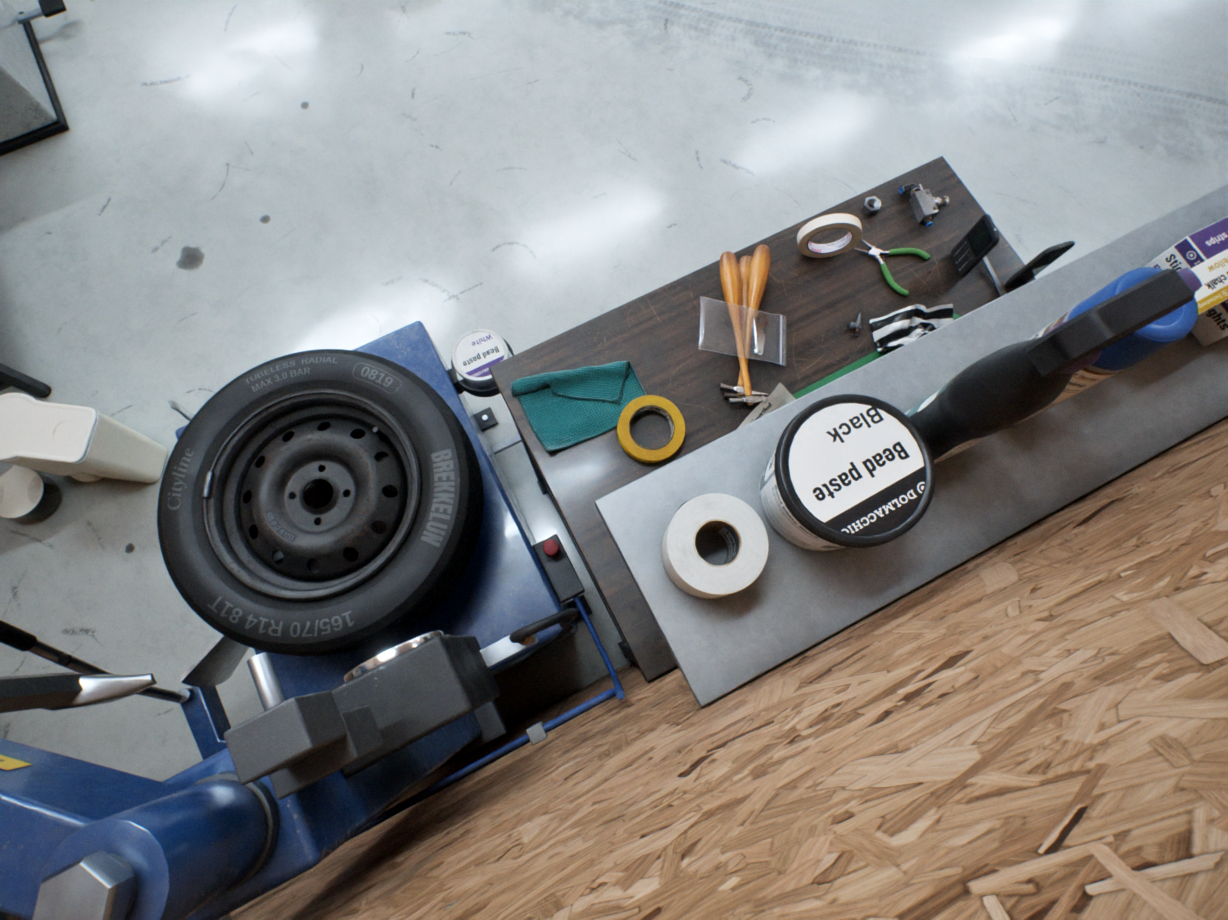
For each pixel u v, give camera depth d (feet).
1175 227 2.419
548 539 4.797
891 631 1.709
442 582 3.883
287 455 4.024
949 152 7.761
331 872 2.755
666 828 1.119
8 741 1.720
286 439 4.360
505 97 7.963
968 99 7.951
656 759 1.671
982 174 7.685
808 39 8.180
